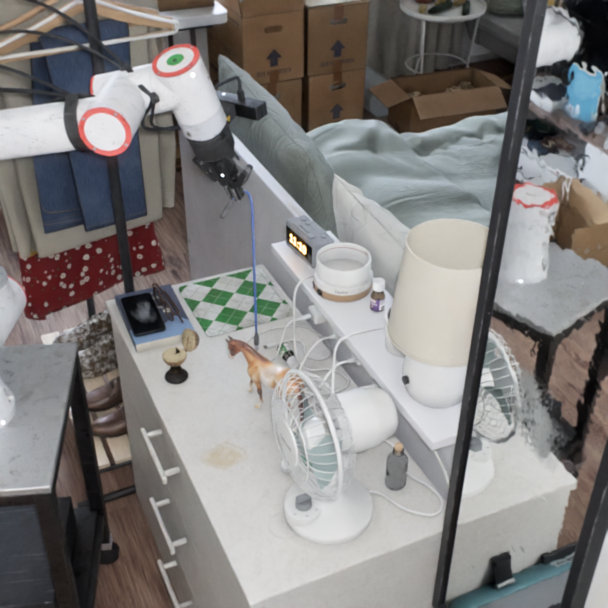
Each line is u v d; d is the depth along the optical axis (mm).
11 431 1745
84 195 2170
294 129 2263
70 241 2315
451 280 1282
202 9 3962
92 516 2244
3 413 1748
